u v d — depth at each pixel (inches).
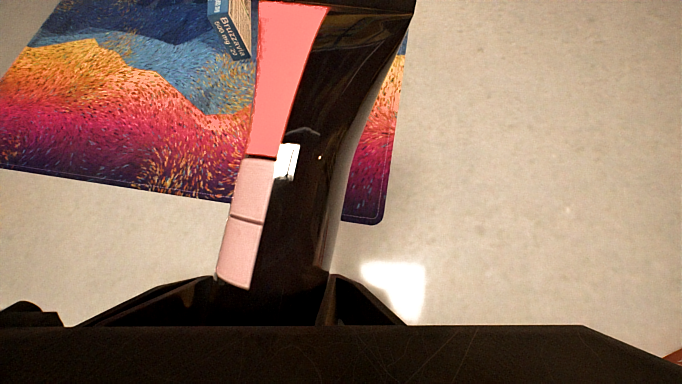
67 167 10.40
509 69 9.56
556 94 8.98
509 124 8.80
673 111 8.27
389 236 7.98
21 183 10.45
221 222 8.81
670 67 8.82
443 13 10.91
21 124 11.57
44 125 11.38
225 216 8.87
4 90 12.53
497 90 9.31
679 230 7.10
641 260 6.96
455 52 10.13
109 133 10.76
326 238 2.98
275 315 2.65
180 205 9.23
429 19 10.89
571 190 7.81
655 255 6.96
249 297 2.62
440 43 10.37
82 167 10.31
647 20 9.58
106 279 8.59
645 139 8.07
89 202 9.73
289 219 2.68
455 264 7.48
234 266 2.69
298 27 3.21
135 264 8.65
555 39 9.78
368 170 8.78
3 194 10.36
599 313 6.67
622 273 6.91
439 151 8.76
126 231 9.12
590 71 9.13
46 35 13.68
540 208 7.73
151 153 10.14
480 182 8.22
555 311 6.80
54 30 13.75
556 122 8.62
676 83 8.59
